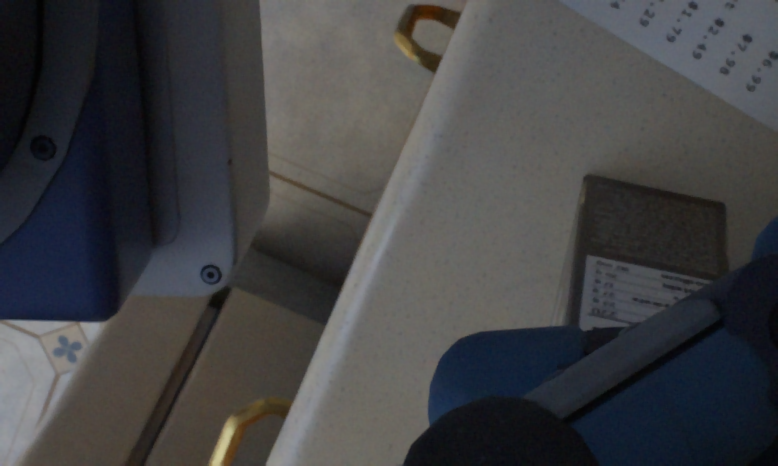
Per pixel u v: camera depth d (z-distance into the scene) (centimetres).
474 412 16.9
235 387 150.9
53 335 181.3
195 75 49.3
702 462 17.3
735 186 71.7
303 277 171.5
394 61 168.0
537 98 71.4
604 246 66.5
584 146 71.8
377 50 167.8
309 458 77.8
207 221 50.7
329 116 170.5
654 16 69.7
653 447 17.0
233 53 49.9
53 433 136.7
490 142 72.2
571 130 71.7
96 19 45.1
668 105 70.9
